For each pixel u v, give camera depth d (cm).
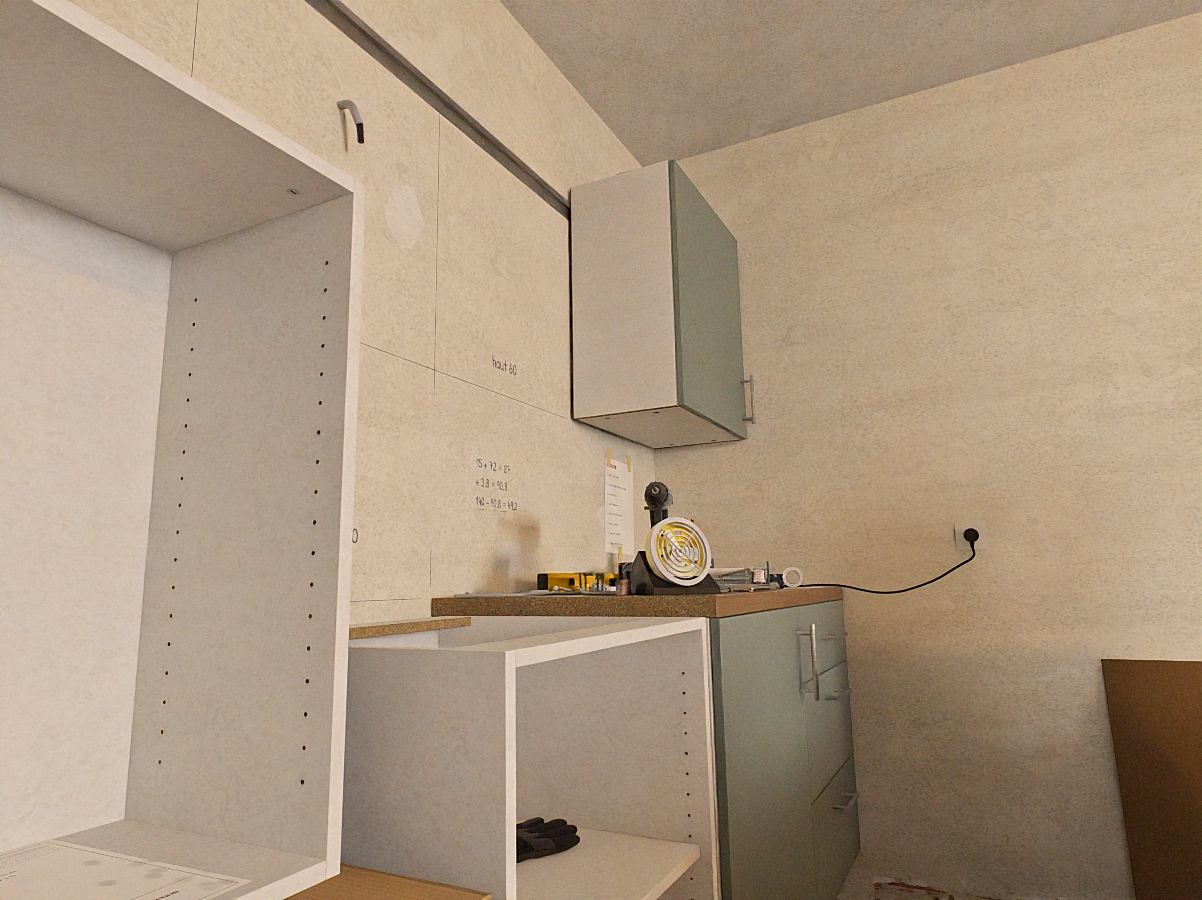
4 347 80.0
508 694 75.9
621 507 244.1
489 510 179.5
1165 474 203.2
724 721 126.5
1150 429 206.2
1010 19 216.9
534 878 110.0
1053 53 231.3
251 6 131.1
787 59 231.8
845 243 252.2
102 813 84.2
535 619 142.0
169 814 82.8
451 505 167.0
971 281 232.5
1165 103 215.8
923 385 234.5
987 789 211.3
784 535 247.3
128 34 110.7
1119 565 204.9
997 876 207.2
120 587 88.2
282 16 137.2
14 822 76.7
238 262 91.4
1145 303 210.9
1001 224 231.0
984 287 230.6
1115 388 211.2
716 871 122.2
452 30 185.0
